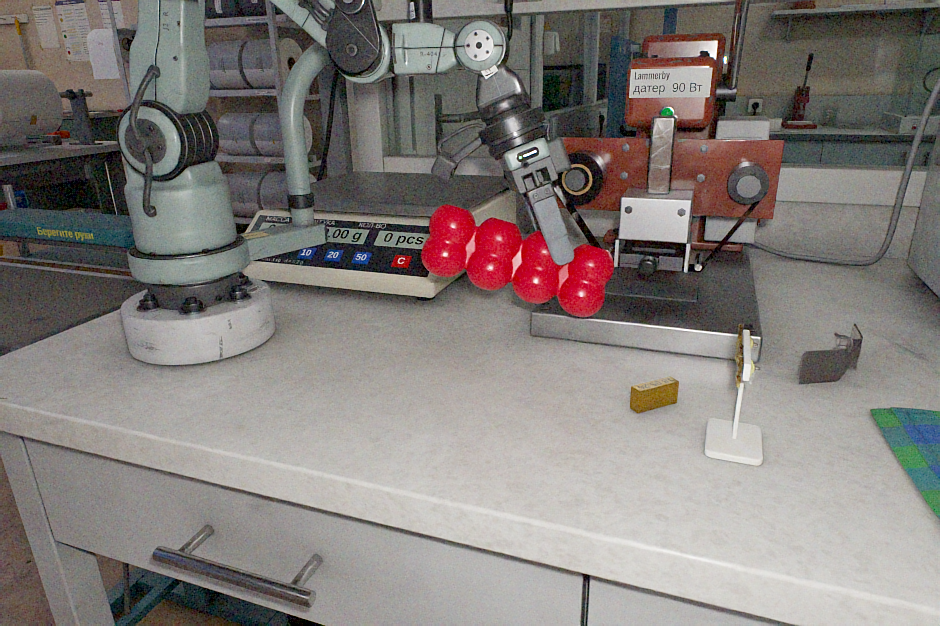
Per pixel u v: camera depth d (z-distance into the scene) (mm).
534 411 511
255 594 557
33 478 622
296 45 3968
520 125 512
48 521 641
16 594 1460
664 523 381
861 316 692
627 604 418
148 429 496
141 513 576
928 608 318
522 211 1101
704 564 353
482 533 403
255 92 4005
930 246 740
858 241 935
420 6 776
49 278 990
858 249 938
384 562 486
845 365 546
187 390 557
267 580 482
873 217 918
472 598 466
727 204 666
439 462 446
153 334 591
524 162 506
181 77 553
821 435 469
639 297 680
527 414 506
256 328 635
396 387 555
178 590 1416
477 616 470
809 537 367
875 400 517
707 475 425
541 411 511
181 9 537
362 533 484
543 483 421
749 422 488
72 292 921
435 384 559
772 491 408
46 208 5069
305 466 445
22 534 1654
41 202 5026
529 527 388
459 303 757
